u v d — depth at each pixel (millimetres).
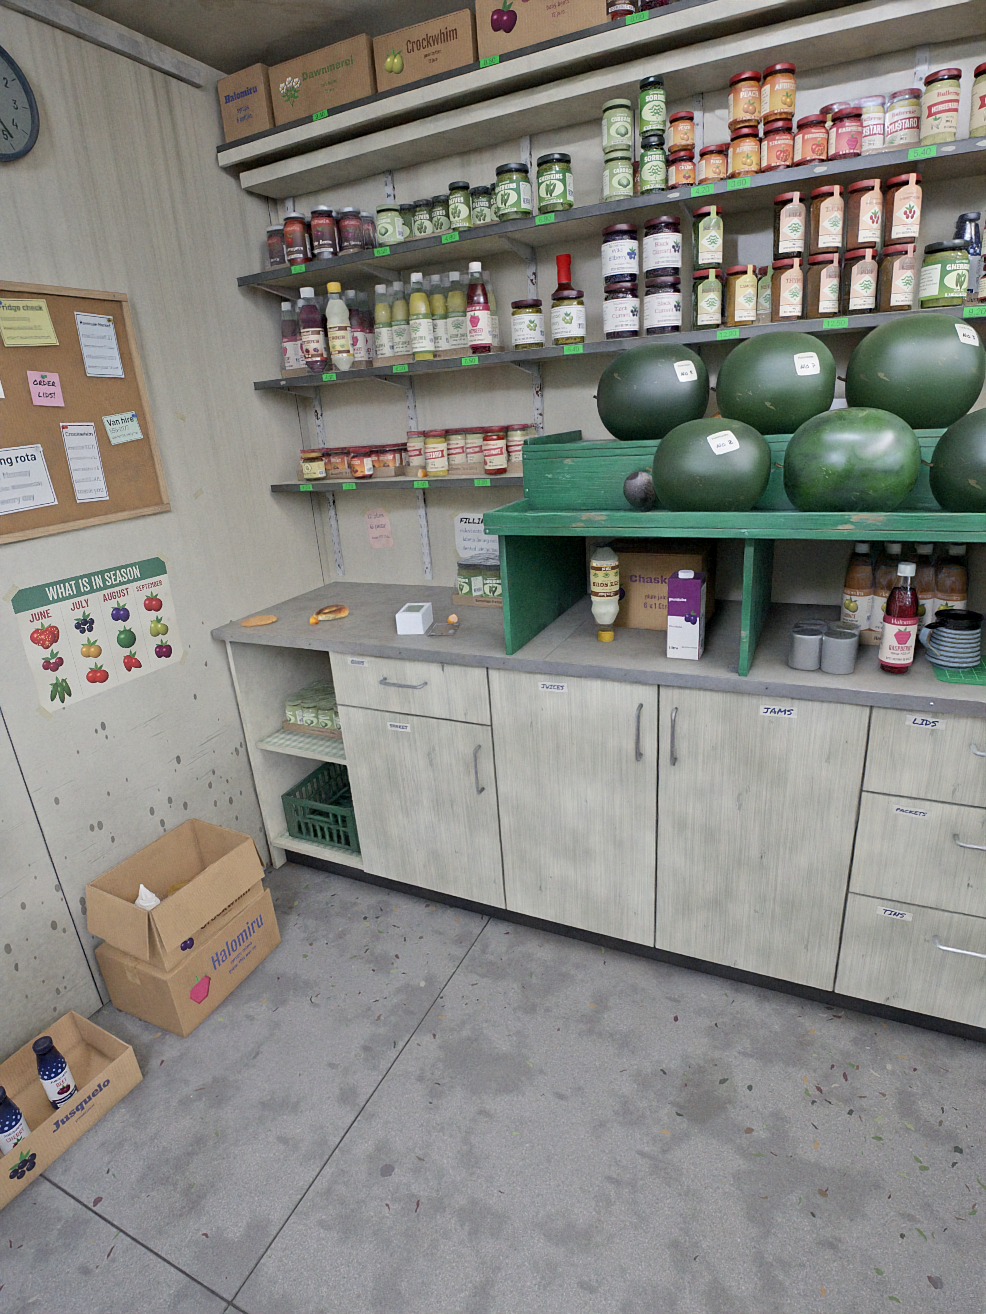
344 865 2339
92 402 1703
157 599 1939
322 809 2272
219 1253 1276
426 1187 1374
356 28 1796
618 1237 1261
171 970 1722
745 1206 1293
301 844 2357
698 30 1472
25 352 1546
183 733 2060
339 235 2002
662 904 1749
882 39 1391
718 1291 1165
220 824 2221
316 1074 1640
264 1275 1237
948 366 1257
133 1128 1530
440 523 2336
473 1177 1386
